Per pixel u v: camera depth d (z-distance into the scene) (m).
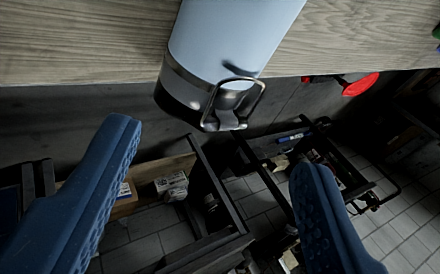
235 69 0.175
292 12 0.162
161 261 1.316
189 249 1.375
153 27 0.215
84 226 0.057
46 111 1.157
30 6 0.167
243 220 2.167
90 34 0.195
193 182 2.178
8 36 0.174
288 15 0.161
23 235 0.052
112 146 0.074
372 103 3.435
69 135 1.326
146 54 0.231
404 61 0.552
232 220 1.485
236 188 2.465
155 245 1.866
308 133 2.490
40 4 0.168
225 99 0.194
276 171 2.666
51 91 1.095
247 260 1.805
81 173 0.065
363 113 3.603
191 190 2.267
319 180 0.092
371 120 3.597
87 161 0.069
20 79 0.198
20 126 1.157
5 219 1.136
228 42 0.162
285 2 0.152
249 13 0.151
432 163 3.399
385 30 0.411
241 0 0.147
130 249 1.797
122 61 0.225
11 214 1.154
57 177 1.534
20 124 1.150
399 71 2.962
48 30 0.181
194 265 1.214
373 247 2.537
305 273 2.086
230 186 2.458
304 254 0.086
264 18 0.154
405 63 0.564
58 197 0.059
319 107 2.673
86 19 0.186
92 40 0.199
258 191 2.533
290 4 0.155
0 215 1.141
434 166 3.436
